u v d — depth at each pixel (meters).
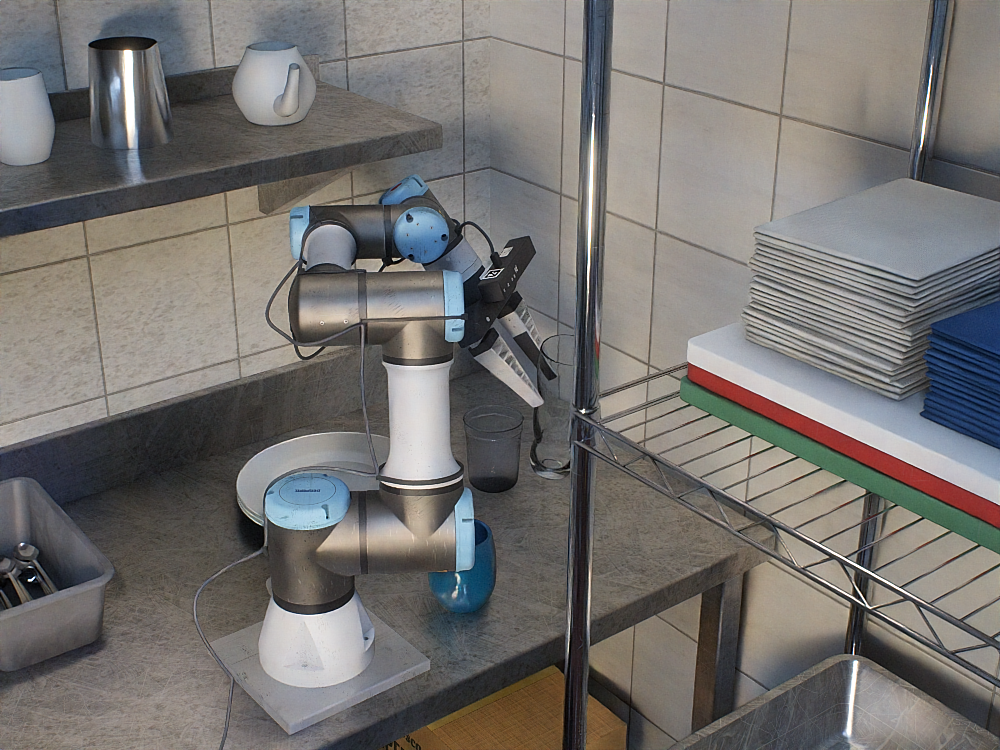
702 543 1.788
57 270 1.774
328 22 1.893
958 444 1.105
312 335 1.409
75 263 1.786
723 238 1.790
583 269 1.232
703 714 1.937
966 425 1.114
